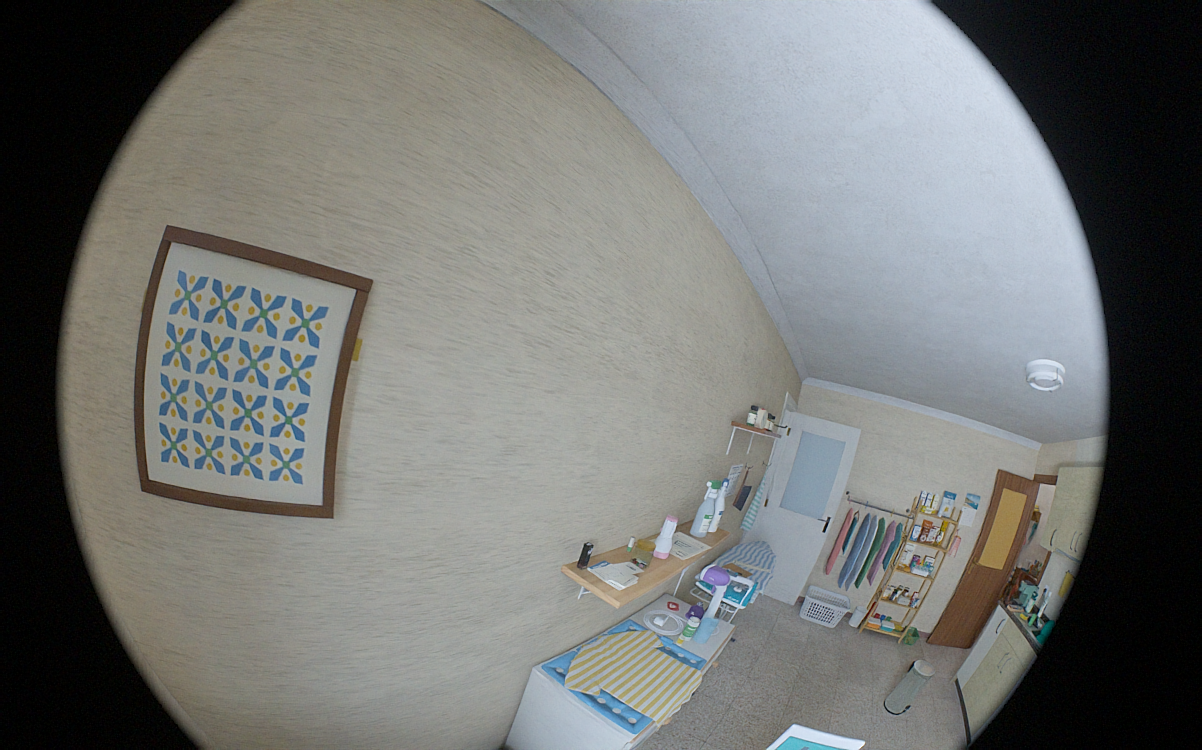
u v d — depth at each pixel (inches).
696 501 55.43
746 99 19.62
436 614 21.60
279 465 12.42
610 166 24.99
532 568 28.69
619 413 32.91
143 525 4.75
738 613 101.55
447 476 20.86
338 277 13.05
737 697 56.06
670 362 38.01
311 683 12.71
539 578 29.72
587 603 37.49
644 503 41.08
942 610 59.32
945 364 48.98
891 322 48.09
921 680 28.72
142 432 5.31
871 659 60.06
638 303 31.51
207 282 7.84
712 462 56.49
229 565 9.69
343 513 15.78
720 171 32.33
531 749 29.08
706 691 59.49
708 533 50.30
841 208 28.26
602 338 28.89
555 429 27.17
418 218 15.79
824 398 123.39
